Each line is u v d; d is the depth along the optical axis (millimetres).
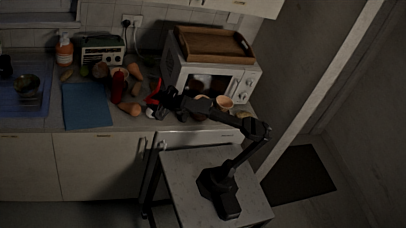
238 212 1342
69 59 1539
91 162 1558
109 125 1370
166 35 1789
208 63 1487
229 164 1362
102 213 1947
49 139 1335
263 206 1467
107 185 1771
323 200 2601
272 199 2453
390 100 2402
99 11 1532
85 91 1467
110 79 1554
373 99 2592
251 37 1992
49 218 1777
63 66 1552
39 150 1369
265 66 1900
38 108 1309
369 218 2544
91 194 1804
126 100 1518
